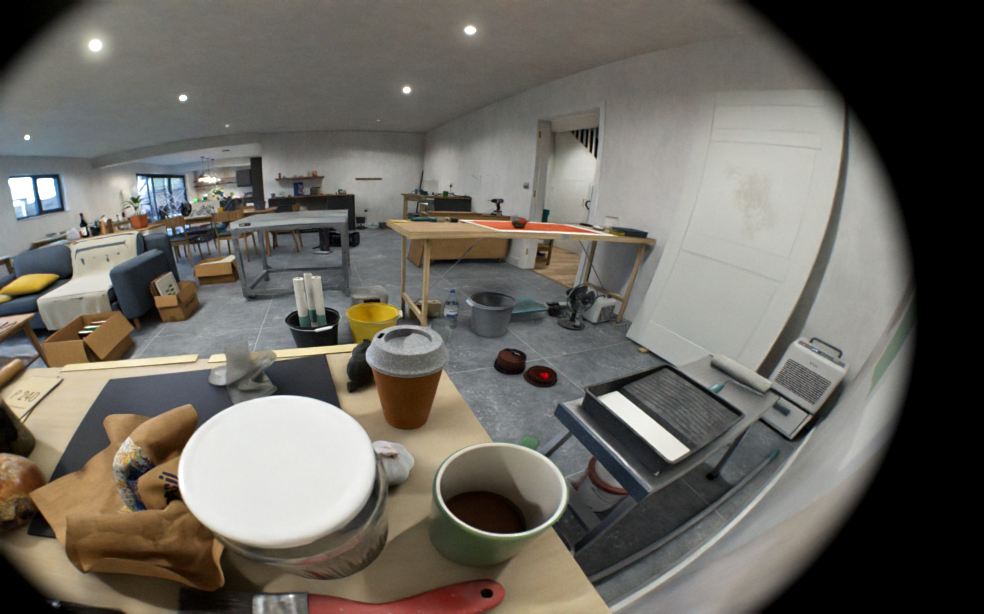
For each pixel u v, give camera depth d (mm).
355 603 135
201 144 4857
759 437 936
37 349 1245
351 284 2958
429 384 286
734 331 1226
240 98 2894
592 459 814
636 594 415
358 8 1240
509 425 1229
